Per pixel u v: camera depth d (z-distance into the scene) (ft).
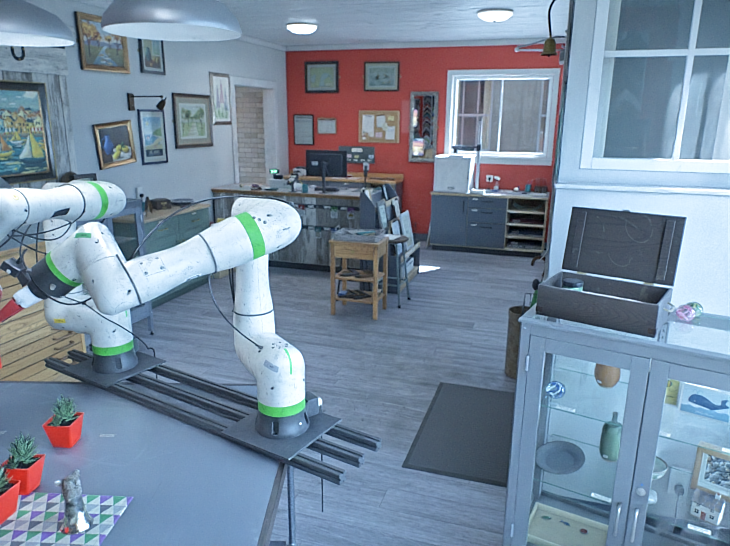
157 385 6.427
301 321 16.916
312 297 19.150
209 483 4.872
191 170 21.405
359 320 17.035
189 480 4.910
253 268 5.512
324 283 20.754
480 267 23.118
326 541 8.192
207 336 15.718
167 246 18.141
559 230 7.701
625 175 7.554
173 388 6.334
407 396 12.444
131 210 14.549
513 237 24.672
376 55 26.402
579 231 6.793
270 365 5.176
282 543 6.953
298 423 5.385
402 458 10.191
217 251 4.624
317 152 21.526
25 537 4.215
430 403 12.141
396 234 18.638
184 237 18.942
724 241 7.126
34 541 4.176
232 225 4.711
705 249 7.213
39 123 14.728
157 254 4.503
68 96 15.786
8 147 13.960
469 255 25.098
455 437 10.831
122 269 4.349
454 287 20.391
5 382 6.667
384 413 11.726
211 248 4.609
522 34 23.247
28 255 11.249
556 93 24.418
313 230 21.814
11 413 5.982
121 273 4.324
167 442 5.476
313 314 17.518
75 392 6.442
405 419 11.501
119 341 6.623
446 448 10.468
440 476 9.690
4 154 13.877
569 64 7.432
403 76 26.263
